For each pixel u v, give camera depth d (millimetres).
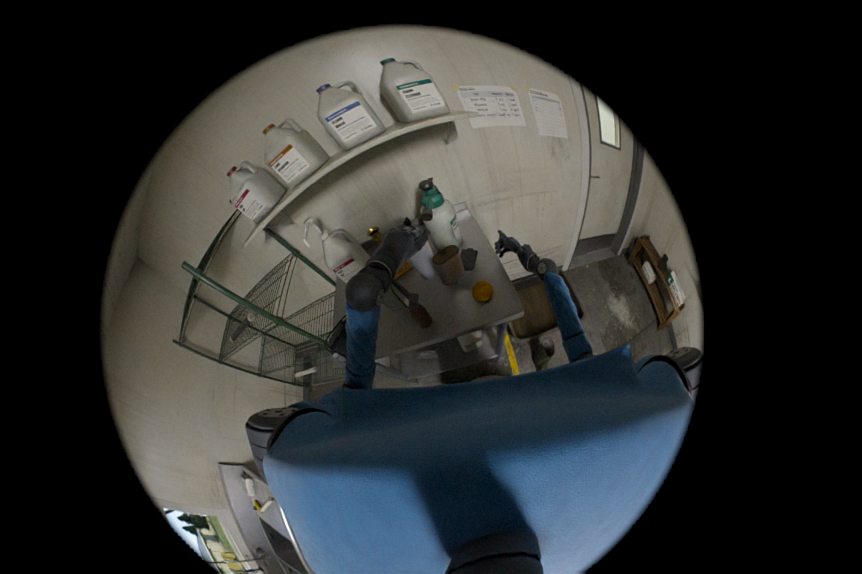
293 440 136
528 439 54
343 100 213
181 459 358
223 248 700
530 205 753
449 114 275
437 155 556
